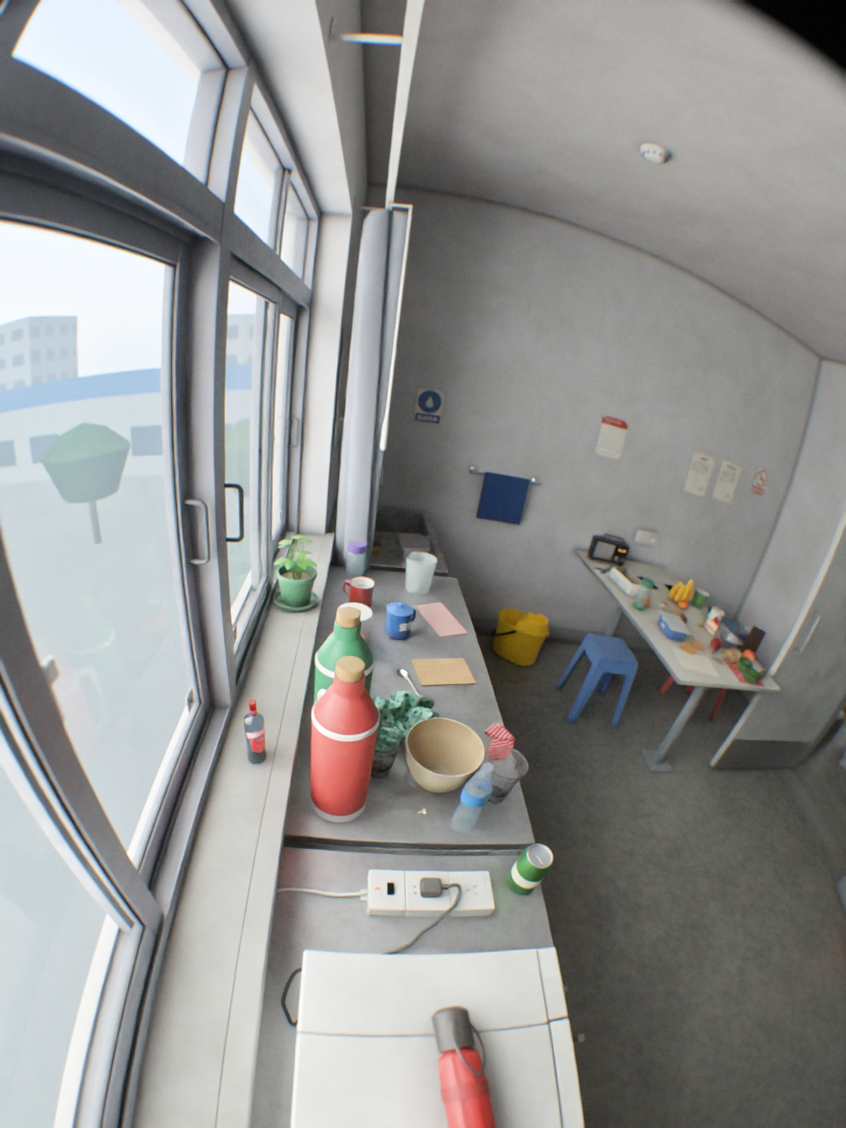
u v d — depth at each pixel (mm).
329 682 959
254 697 1083
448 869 892
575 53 320
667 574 2799
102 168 188
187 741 855
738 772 2302
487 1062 396
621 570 2533
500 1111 343
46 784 348
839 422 1765
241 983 567
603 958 1440
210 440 674
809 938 1324
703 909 1576
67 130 124
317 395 1591
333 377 1549
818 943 1285
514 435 2461
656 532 2765
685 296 1783
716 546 2782
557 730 2521
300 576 1394
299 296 1142
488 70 509
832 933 1303
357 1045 412
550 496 2675
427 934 772
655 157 675
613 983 1347
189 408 640
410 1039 421
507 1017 444
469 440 2495
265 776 899
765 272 1142
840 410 1724
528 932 778
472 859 915
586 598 3100
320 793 921
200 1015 514
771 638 2703
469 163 1210
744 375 2008
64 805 373
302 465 1761
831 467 1942
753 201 648
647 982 1331
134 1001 472
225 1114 398
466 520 2797
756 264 1120
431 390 2323
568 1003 1299
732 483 2479
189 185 330
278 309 960
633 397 2242
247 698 1078
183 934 615
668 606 2353
